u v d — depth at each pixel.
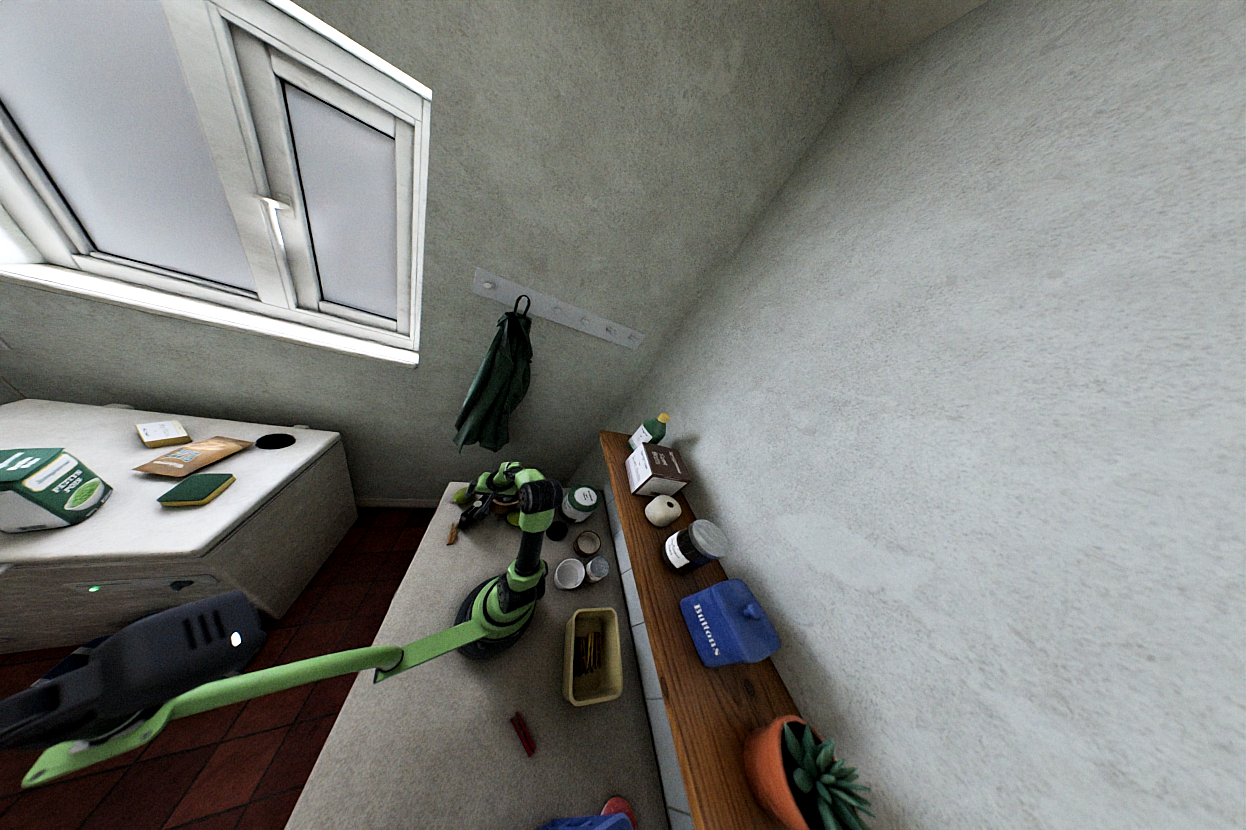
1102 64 0.302
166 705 0.245
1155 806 0.185
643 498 0.616
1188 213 0.235
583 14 0.471
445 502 0.800
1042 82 0.340
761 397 0.574
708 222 0.752
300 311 0.783
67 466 0.489
